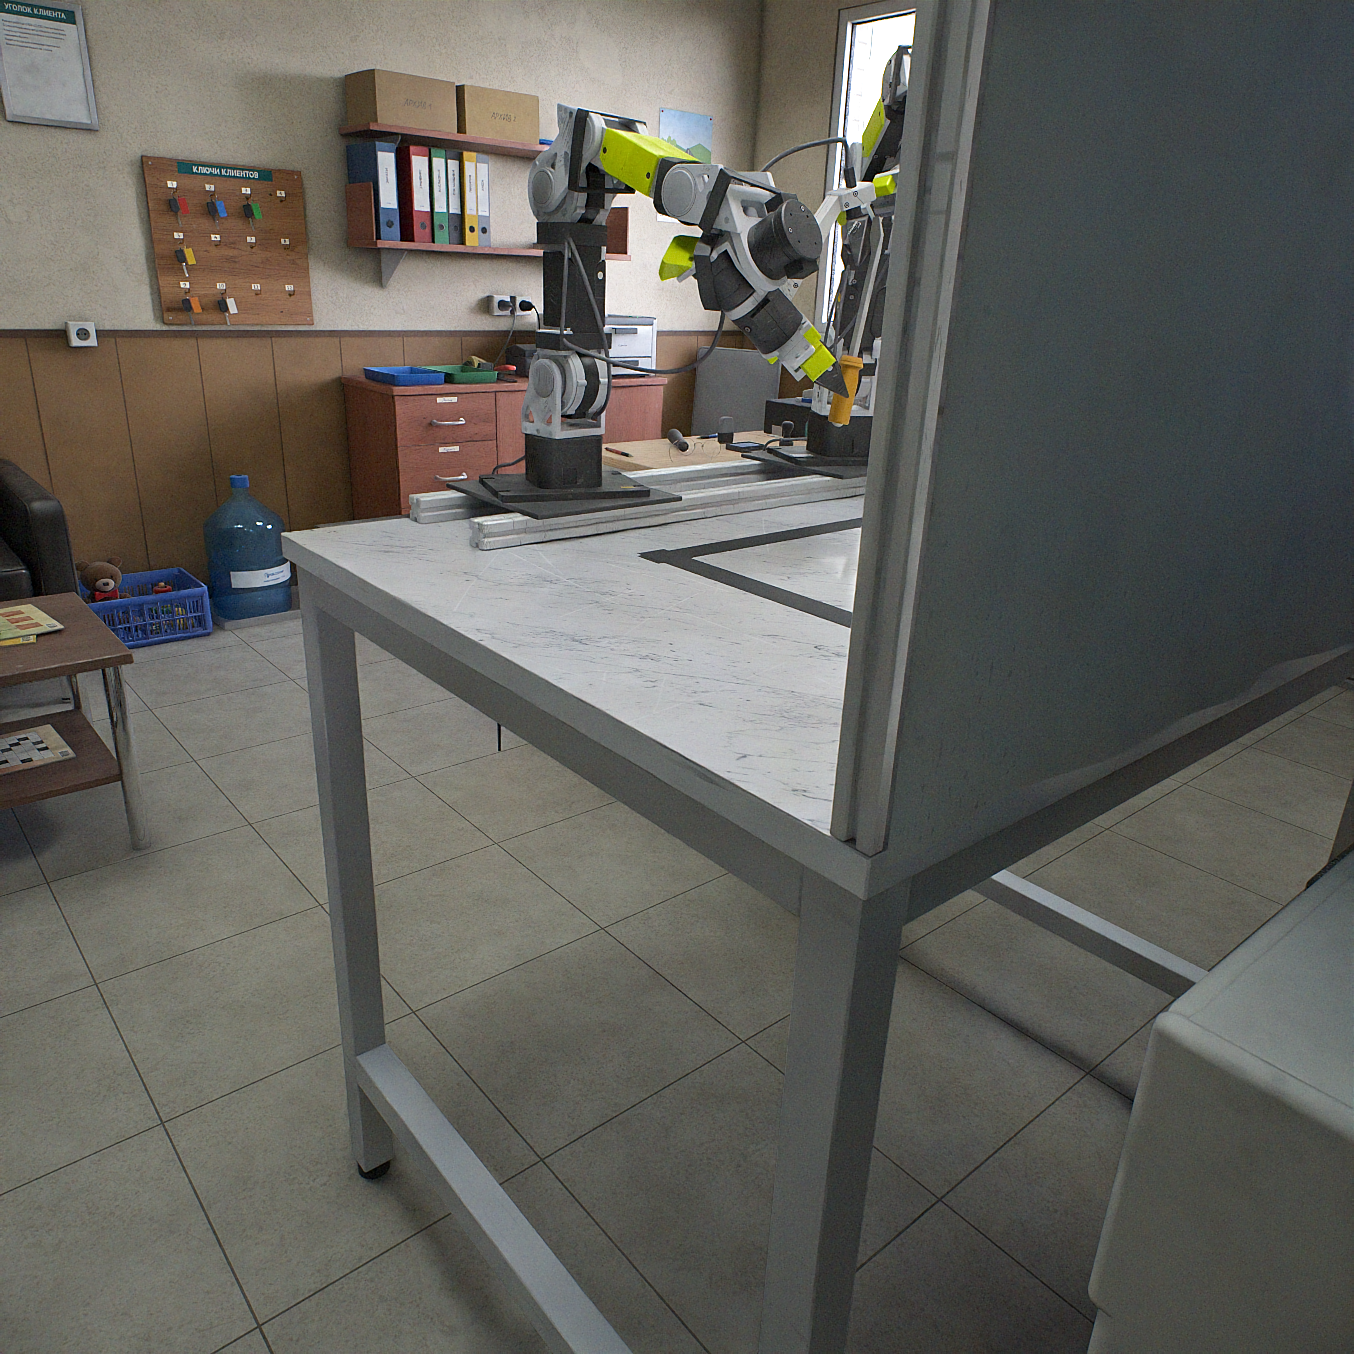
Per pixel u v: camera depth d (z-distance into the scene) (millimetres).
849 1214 674
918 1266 1345
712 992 1842
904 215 448
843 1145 640
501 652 811
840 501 1426
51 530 2706
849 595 997
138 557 3568
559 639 845
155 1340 1216
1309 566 833
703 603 954
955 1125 1573
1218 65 512
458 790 2516
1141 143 499
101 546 3483
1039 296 474
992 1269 1346
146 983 1807
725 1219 1400
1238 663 764
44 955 1868
